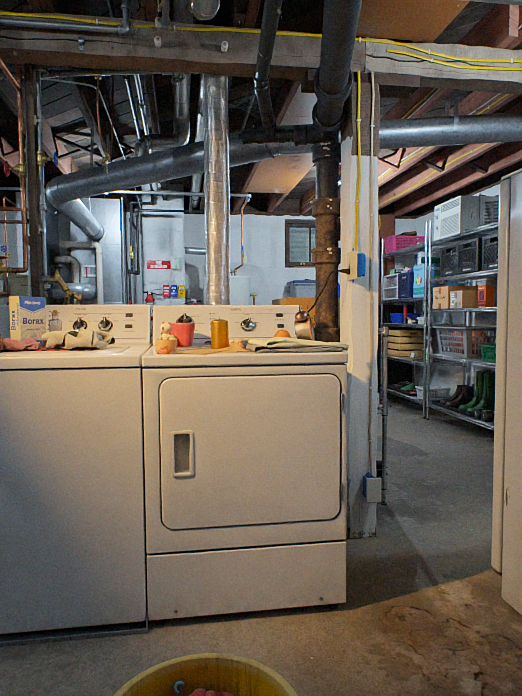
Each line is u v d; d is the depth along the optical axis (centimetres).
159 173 322.3
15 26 210.7
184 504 173.6
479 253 430.5
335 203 254.1
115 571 171.8
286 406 176.7
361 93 232.8
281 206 638.0
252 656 160.7
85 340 181.6
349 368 241.1
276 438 176.9
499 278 187.3
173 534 173.9
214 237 243.5
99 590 171.4
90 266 542.2
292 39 227.4
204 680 103.1
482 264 428.8
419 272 534.5
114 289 548.0
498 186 482.7
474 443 425.3
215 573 176.9
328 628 174.9
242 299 562.3
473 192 527.2
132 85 323.4
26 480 165.8
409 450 404.6
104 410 168.1
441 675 152.2
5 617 167.5
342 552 183.3
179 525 173.7
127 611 173.2
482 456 386.1
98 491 169.4
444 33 265.9
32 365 163.5
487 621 178.3
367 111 233.7
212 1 187.8
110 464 169.4
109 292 547.5
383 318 650.8
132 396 169.1
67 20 213.4
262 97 236.9
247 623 178.0
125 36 217.1
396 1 205.7
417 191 594.8
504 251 184.2
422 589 199.4
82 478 168.4
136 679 96.9
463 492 308.0
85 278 543.0
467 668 154.6
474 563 219.9
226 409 173.7
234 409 174.1
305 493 179.6
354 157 234.2
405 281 574.7
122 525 171.2
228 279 248.1
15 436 164.5
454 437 446.6
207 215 244.2
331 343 184.0
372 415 243.1
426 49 236.8
